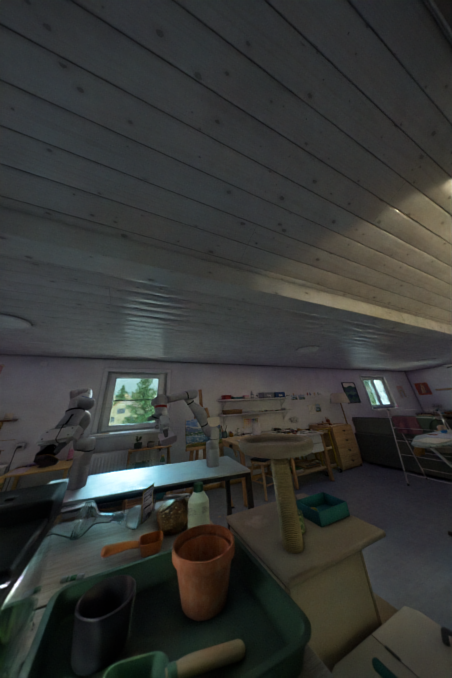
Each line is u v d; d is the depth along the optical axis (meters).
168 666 0.320
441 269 1.605
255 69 0.666
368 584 0.778
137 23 0.561
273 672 0.309
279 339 2.383
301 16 0.611
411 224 1.237
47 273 1.062
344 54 0.684
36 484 2.080
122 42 0.577
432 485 2.483
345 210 1.083
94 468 2.219
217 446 1.513
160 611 0.439
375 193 1.050
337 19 0.629
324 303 1.425
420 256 1.450
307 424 3.802
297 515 0.840
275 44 0.638
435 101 0.830
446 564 1.326
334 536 0.862
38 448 2.199
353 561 0.790
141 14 0.552
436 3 0.647
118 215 0.873
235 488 2.682
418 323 1.983
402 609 0.733
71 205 0.814
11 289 1.182
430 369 5.585
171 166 0.795
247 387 3.615
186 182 0.842
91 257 0.868
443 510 1.941
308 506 1.086
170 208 0.897
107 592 0.436
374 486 2.535
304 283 1.394
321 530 0.906
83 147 0.707
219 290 1.167
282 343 2.554
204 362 3.454
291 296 1.297
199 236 1.012
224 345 2.521
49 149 0.693
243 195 0.923
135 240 0.960
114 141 0.713
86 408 0.996
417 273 1.577
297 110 0.759
